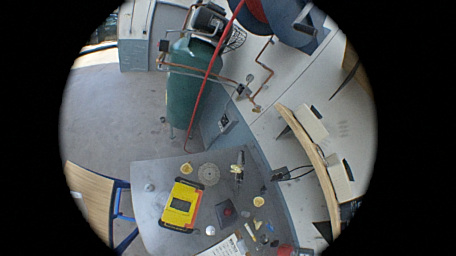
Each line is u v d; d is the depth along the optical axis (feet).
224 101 3.052
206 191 1.215
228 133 2.952
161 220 0.676
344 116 0.571
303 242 0.637
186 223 0.774
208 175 1.320
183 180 1.090
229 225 0.929
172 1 2.310
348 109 0.505
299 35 0.555
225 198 1.258
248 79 1.803
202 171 1.317
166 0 2.069
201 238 0.755
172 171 1.175
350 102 0.462
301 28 0.344
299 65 1.014
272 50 1.359
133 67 5.482
